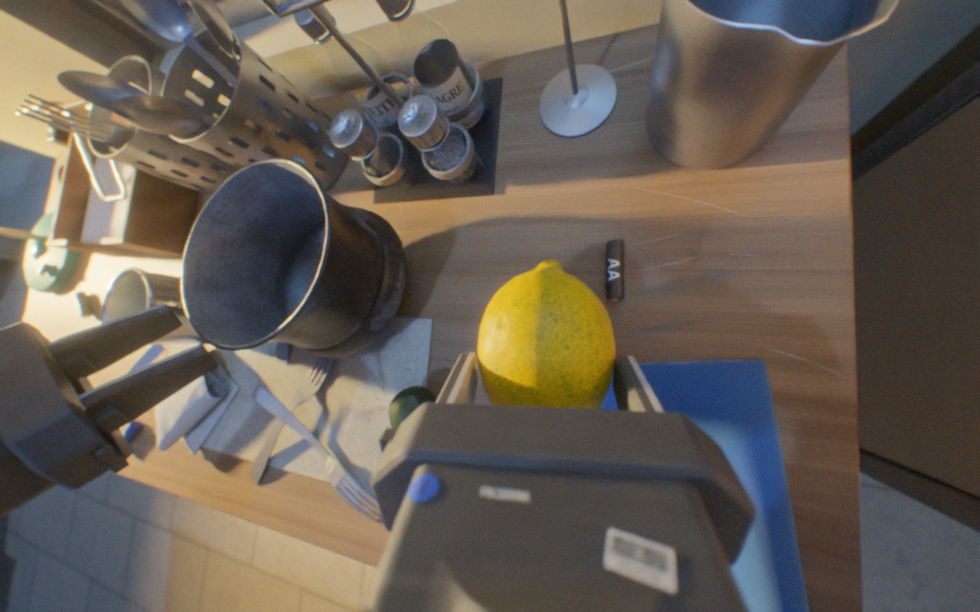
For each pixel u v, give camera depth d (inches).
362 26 14.06
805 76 7.27
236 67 13.80
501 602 2.69
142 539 70.43
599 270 11.67
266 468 15.59
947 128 11.52
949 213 11.34
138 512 71.83
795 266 9.85
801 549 9.09
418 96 10.71
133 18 17.40
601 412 4.54
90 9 16.58
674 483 3.64
